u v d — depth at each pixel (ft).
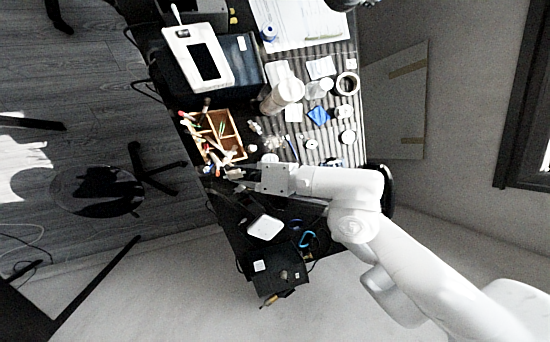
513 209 2.482
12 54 2.940
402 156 3.637
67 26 2.902
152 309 2.570
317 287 2.475
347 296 2.276
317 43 1.823
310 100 1.983
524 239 2.484
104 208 2.508
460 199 3.057
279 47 1.750
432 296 0.741
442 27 2.510
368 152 4.208
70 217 3.865
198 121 1.733
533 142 2.079
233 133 1.869
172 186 4.192
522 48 1.942
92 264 3.947
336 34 1.807
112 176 2.414
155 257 3.851
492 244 2.698
